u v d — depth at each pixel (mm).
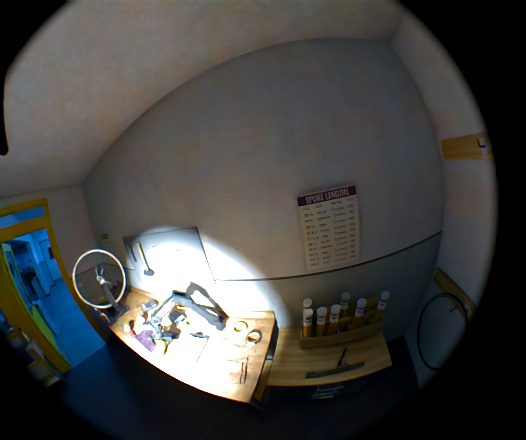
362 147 514
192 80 738
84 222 1601
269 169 699
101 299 1233
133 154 1020
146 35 292
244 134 707
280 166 678
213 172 802
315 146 602
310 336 593
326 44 412
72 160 945
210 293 962
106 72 382
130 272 1399
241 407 473
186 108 788
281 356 576
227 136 738
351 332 467
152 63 491
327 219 632
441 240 305
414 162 387
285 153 658
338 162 576
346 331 530
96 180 1380
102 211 1414
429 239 373
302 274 728
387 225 516
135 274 1355
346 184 580
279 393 422
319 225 650
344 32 295
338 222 613
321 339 536
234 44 508
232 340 706
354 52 359
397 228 489
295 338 683
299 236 704
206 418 338
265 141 679
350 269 624
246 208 774
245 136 707
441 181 288
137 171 1027
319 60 470
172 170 897
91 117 634
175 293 769
